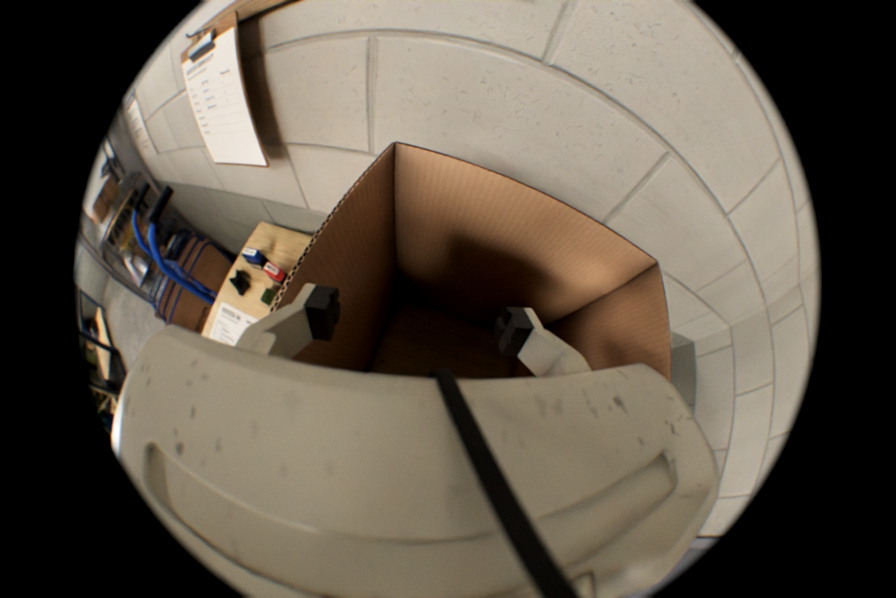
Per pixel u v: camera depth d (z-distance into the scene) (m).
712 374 0.419
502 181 0.205
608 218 0.313
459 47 0.161
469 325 0.573
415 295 0.532
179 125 0.204
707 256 0.263
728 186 0.137
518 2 0.095
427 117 0.254
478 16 0.121
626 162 0.219
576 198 0.305
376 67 0.193
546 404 0.050
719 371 0.388
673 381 0.616
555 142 0.240
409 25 0.139
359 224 0.199
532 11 0.101
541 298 0.371
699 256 0.275
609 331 0.266
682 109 0.112
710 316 0.406
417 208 0.274
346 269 0.206
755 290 0.218
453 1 0.107
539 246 0.265
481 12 0.116
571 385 0.057
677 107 0.115
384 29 0.143
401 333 0.535
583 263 0.261
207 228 0.819
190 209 0.656
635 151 0.199
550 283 0.325
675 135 0.147
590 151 0.231
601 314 0.296
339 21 0.125
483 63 0.174
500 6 0.104
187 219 0.794
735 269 0.233
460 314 0.550
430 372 0.059
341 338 0.251
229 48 0.080
